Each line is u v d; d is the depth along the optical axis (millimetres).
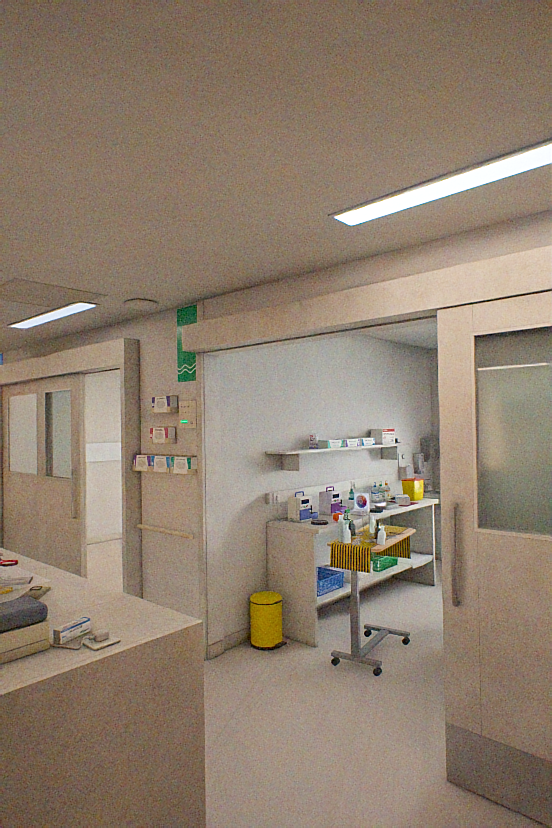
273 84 1438
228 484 4060
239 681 3502
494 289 2327
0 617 1431
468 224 2476
